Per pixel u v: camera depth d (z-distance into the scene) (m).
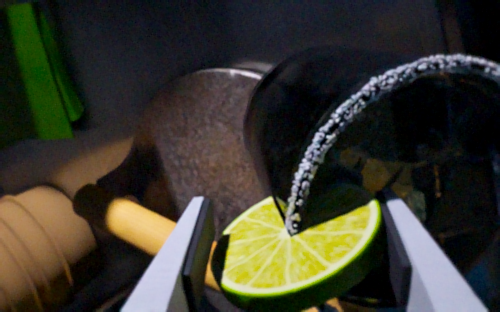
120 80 0.343
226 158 0.297
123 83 0.343
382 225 0.101
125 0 0.307
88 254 0.459
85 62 0.360
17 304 0.387
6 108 0.452
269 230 0.116
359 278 0.094
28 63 0.390
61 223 0.443
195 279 0.095
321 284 0.091
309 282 0.091
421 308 0.080
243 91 0.267
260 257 0.106
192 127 0.303
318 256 0.098
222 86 0.274
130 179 0.356
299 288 0.091
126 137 0.367
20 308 0.390
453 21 0.218
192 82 0.287
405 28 0.210
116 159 0.388
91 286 0.532
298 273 0.095
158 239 0.274
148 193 0.362
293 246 0.105
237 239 0.118
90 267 0.465
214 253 0.116
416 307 0.084
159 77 0.317
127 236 0.286
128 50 0.325
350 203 0.112
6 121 0.463
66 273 0.434
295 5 0.237
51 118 0.402
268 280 0.097
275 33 0.251
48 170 0.473
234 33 0.267
